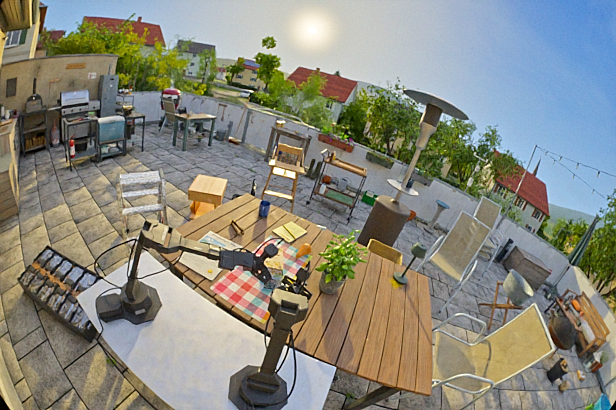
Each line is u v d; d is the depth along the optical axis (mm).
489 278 3048
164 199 1557
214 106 5599
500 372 770
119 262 1444
